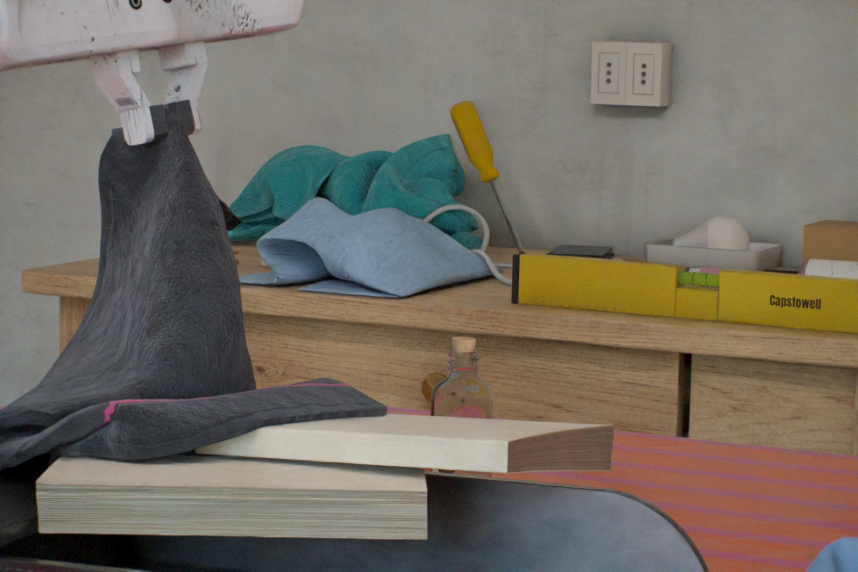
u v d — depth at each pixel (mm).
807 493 1555
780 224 2805
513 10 2925
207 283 1191
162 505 1078
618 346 2319
